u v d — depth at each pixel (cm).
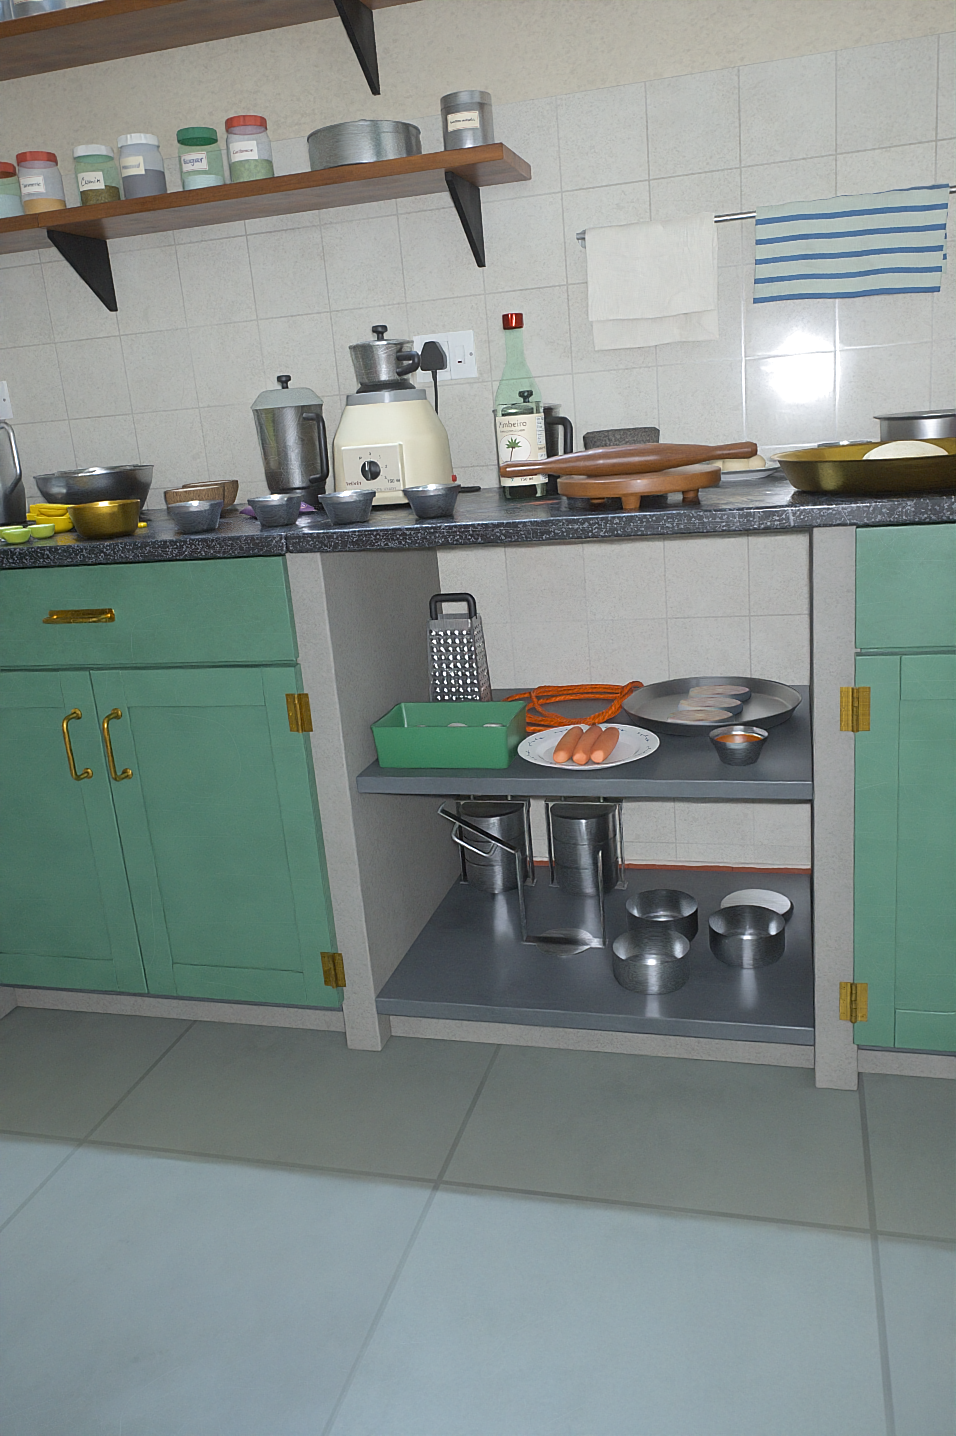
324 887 173.8
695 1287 129.3
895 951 151.8
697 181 184.2
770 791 155.8
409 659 196.8
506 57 186.5
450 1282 133.1
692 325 187.9
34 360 225.0
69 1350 127.9
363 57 185.9
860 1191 142.2
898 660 140.9
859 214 174.9
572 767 162.1
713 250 183.6
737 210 183.8
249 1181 153.9
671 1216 140.7
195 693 169.3
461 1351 123.3
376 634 181.6
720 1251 134.3
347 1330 127.4
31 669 178.0
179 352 216.3
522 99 187.7
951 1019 152.3
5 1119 172.7
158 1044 190.2
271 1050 185.4
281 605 162.2
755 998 170.0
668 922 185.3
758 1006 167.7
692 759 167.0
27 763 182.1
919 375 183.6
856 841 148.8
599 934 194.2
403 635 193.9
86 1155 162.4
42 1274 140.0
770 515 138.2
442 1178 151.2
